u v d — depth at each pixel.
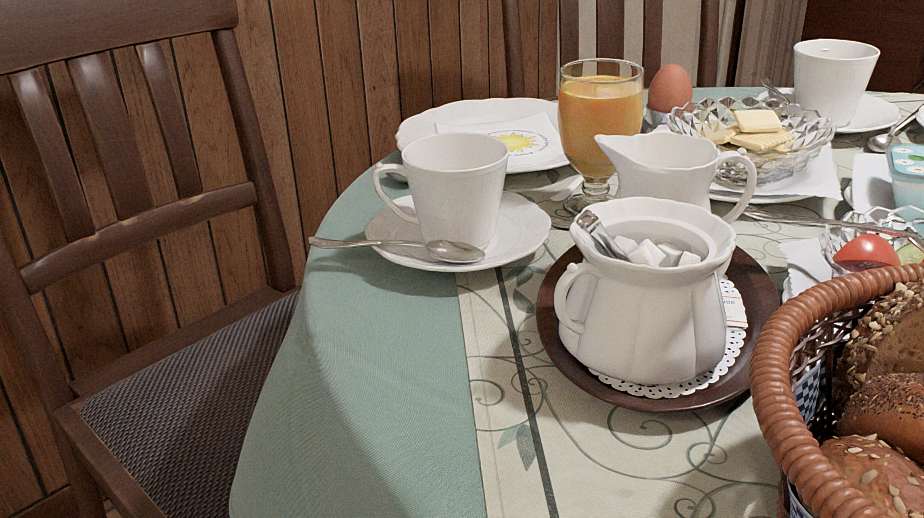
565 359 0.465
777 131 0.671
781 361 0.332
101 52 0.937
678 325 0.431
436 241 0.583
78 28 0.906
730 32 2.798
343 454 0.454
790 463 0.286
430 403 0.456
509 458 0.413
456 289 0.566
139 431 0.868
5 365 1.207
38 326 0.903
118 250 0.987
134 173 0.986
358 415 0.449
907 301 0.374
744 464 0.403
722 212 0.658
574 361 0.466
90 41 0.918
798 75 0.801
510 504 0.385
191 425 0.868
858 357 0.372
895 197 0.609
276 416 0.535
